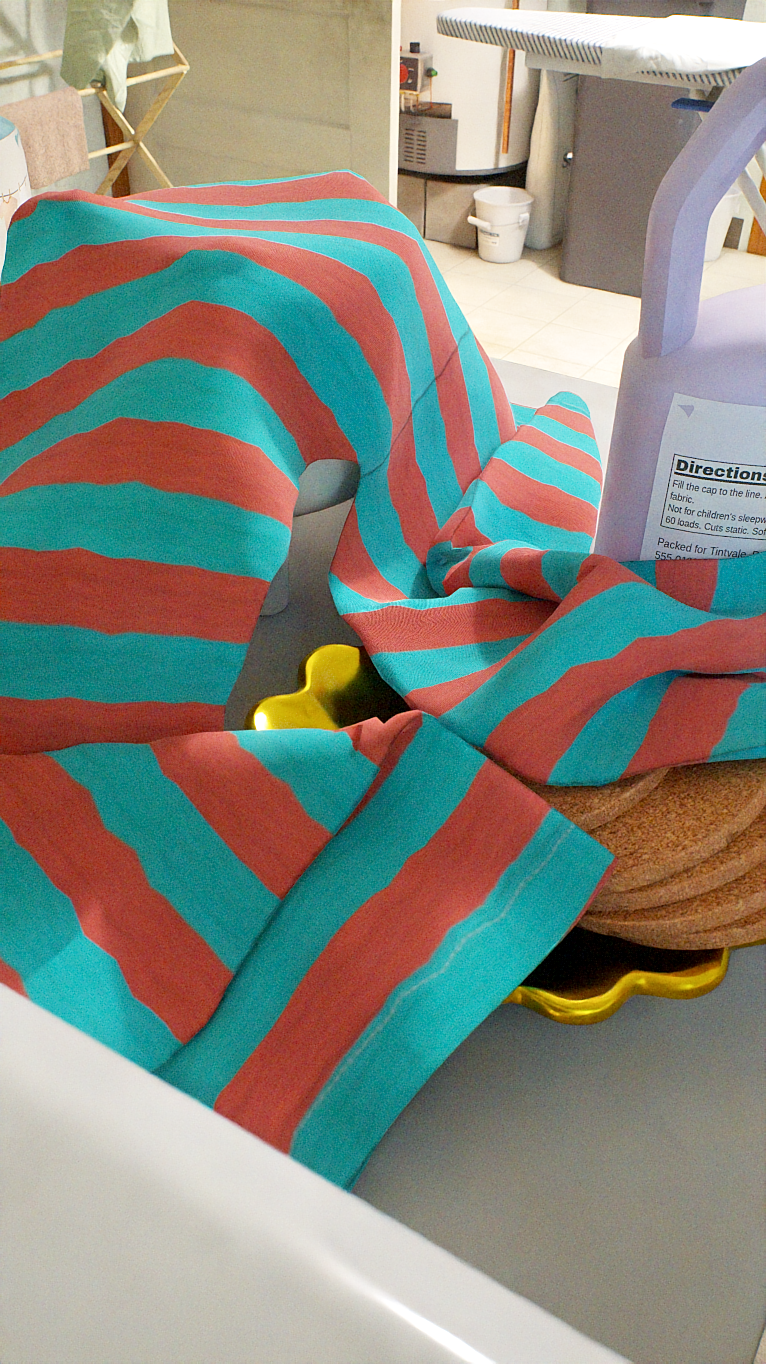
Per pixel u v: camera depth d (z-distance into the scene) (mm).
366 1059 297
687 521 445
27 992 317
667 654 371
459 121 3505
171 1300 124
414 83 3371
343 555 469
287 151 2698
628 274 3387
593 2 3034
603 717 372
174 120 2816
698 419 420
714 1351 271
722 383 412
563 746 362
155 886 345
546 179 3607
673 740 358
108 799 357
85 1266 127
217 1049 316
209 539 372
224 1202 134
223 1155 143
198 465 375
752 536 444
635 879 326
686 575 451
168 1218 131
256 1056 309
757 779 341
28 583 366
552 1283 282
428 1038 298
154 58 2765
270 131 2693
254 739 362
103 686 376
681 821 337
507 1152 309
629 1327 274
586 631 372
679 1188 302
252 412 393
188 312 394
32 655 367
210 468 376
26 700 370
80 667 372
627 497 457
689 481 435
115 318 420
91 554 367
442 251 3726
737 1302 280
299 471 426
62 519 370
